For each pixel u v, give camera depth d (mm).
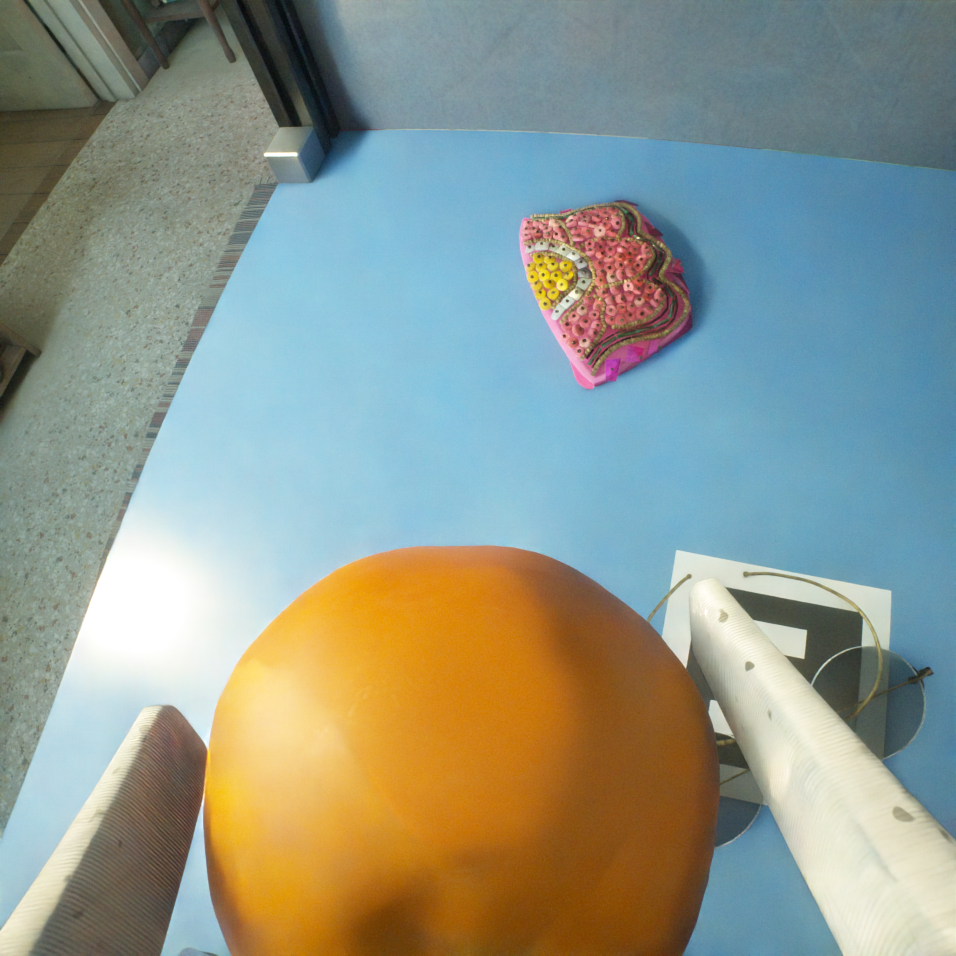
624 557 258
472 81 352
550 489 275
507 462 283
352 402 308
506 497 276
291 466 298
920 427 263
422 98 371
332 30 334
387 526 278
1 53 1772
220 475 301
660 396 287
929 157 322
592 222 320
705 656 64
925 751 208
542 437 286
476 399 299
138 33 1860
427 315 325
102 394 1347
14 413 1366
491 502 276
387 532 277
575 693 51
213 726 60
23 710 1048
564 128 372
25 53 1750
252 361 329
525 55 328
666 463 273
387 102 379
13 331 1346
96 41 1713
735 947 191
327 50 348
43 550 1192
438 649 53
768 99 318
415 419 299
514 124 377
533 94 353
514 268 331
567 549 263
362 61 352
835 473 260
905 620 229
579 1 292
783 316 297
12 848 235
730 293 307
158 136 1775
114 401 1332
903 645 225
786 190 333
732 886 199
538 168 363
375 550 274
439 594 59
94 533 1192
